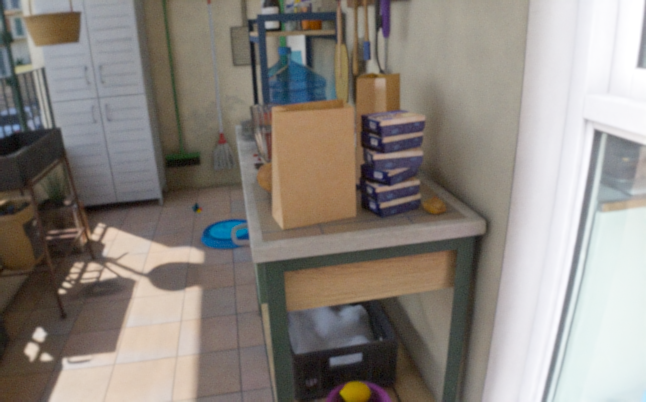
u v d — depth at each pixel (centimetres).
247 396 161.0
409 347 142.8
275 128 79.7
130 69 300.7
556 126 77.7
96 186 323.1
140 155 322.2
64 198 264.5
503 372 96.6
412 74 118.6
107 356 181.9
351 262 87.0
